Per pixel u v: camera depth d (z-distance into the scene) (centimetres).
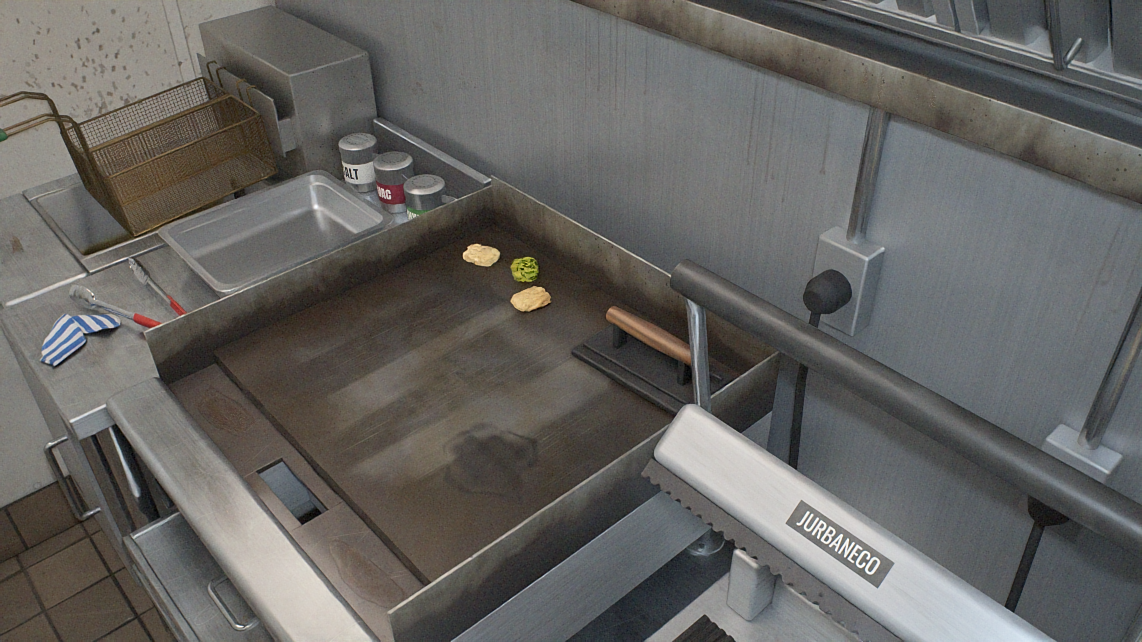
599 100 137.5
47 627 207.4
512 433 120.0
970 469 113.5
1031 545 100.9
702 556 139.6
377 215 162.4
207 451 117.5
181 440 119.2
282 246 165.5
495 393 126.5
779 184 118.0
